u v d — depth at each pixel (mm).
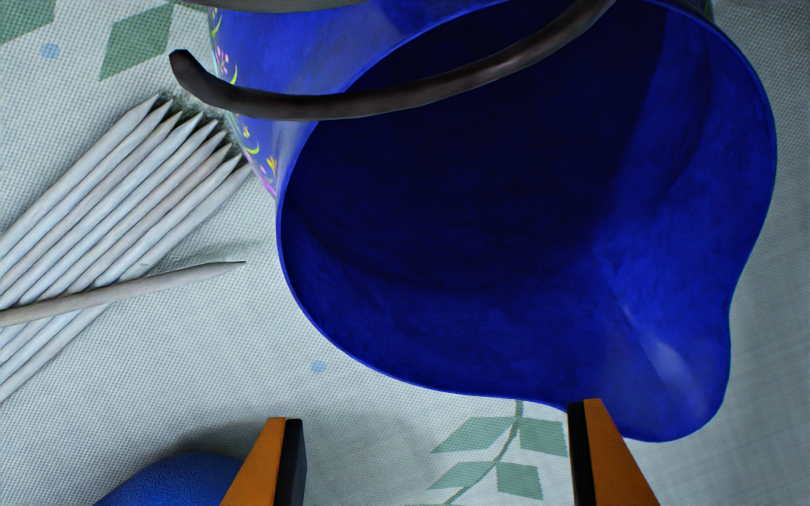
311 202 452
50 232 535
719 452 639
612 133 458
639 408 433
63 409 585
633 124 454
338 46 378
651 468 639
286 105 269
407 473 624
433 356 423
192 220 538
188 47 508
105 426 593
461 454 622
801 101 547
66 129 519
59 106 514
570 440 246
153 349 575
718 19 524
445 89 272
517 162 471
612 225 441
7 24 495
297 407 598
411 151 478
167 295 561
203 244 550
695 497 652
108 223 535
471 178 472
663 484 645
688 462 640
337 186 464
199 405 592
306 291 406
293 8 244
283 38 396
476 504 638
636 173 445
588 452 242
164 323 569
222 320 571
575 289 438
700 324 422
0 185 528
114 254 542
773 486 654
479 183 471
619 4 465
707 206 414
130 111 514
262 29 401
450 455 622
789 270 589
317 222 445
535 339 429
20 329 556
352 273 427
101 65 507
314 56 386
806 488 657
